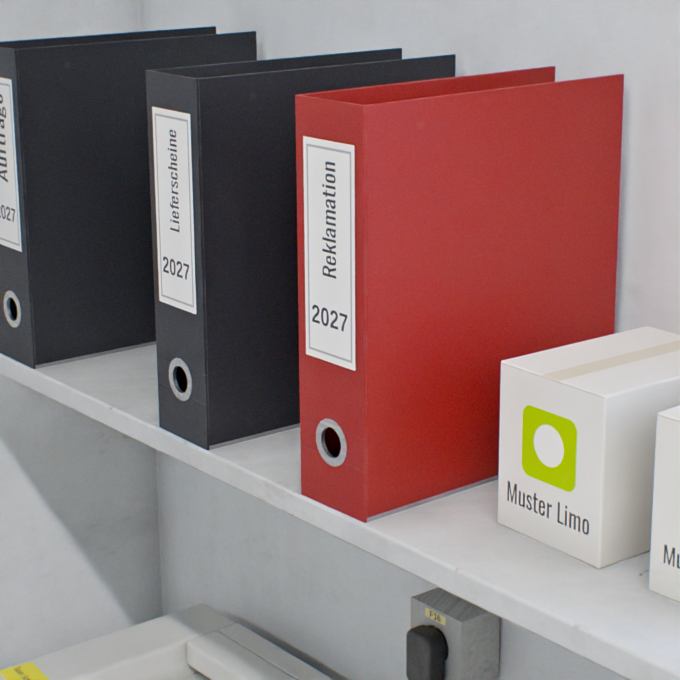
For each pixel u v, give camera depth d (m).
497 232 1.285
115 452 2.049
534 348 1.340
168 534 2.102
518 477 1.223
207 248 1.372
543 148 1.299
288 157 1.404
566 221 1.334
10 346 1.687
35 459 1.977
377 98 1.279
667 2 1.315
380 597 1.762
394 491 1.269
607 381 1.166
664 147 1.344
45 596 2.026
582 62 1.399
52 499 2.004
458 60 1.520
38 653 2.037
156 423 1.488
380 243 1.207
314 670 1.794
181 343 1.420
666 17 1.319
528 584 1.145
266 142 1.387
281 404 1.456
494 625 1.603
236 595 1.996
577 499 1.174
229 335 1.405
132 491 2.077
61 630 2.052
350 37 1.639
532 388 1.194
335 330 1.240
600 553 1.166
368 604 1.782
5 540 1.973
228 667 1.803
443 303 1.262
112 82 1.640
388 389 1.242
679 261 1.352
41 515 1.998
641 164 1.366
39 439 1.974
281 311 1.434
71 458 2.009
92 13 1.902
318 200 1.228
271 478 1.350
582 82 1.313
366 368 1.223
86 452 2.021
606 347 1.250
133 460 2.069
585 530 1.173
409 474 1.276
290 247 1.426
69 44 1.688
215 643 1.858
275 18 1.732
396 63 1.456
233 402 1.422
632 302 1.401
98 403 1.553
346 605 1.815
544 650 1.568
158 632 1.886
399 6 1.572
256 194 1.391
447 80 1.323
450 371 1.282
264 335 1.428
